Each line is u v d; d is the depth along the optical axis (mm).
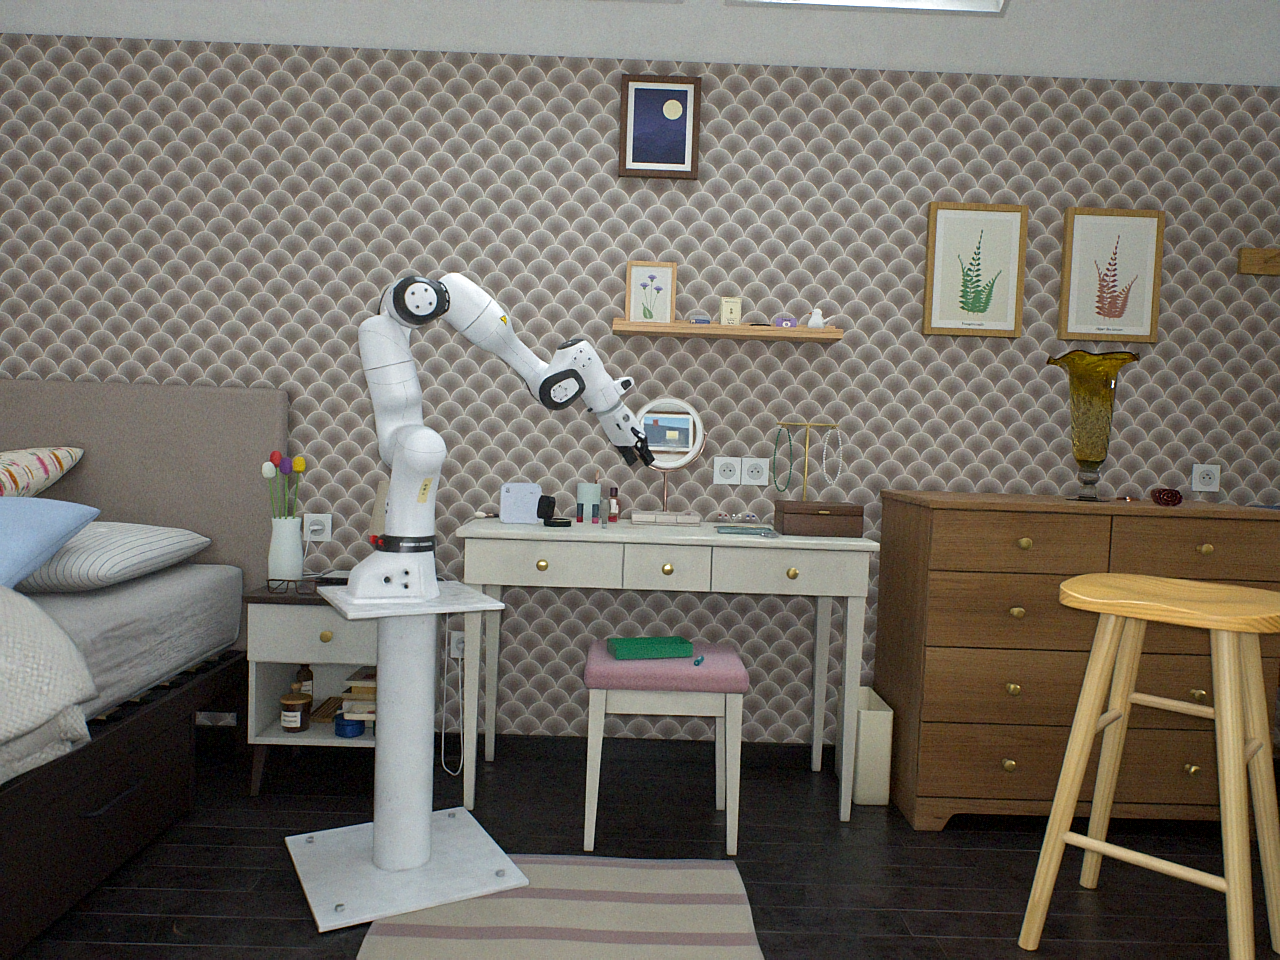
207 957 1717
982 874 2167
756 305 2788
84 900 1905
